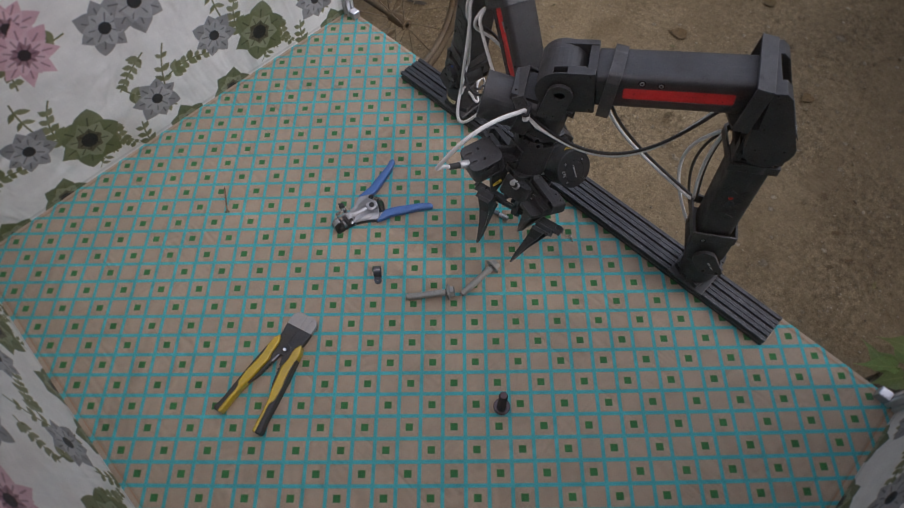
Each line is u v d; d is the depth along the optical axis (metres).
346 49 1.319
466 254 1.058
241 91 1.266
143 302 1.028
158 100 1.162
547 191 0.793
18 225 1.104
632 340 0.972
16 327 1.010
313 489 0.873
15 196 1.063
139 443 0.911
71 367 0.973
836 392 0.921
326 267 1.053
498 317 0.998
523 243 0.987
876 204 1.966
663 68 0.639
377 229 1.088
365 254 1.063
